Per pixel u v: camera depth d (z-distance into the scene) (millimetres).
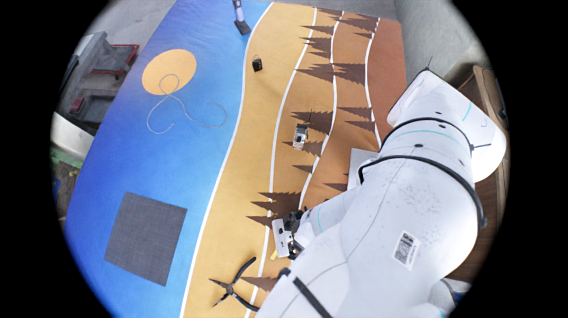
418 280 106
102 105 1605
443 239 119
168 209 676
